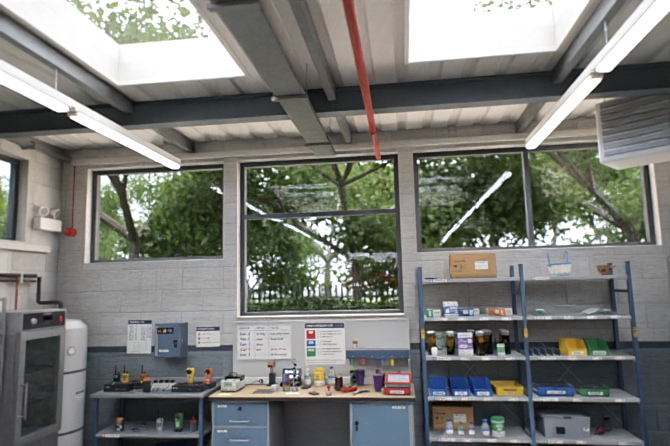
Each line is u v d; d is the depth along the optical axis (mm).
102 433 4692
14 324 4079
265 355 5020
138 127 4256
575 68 3789
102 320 5333
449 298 4901
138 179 31718
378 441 4256
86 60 3473
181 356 5019
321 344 4965
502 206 10197
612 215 10193
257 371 5019
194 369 5142
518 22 3513
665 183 4773
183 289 5263
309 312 5159
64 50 3288
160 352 5039
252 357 5034
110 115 4297
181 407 5111
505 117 4921
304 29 2879
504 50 3501
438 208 9441
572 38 3305
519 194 10371
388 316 4955
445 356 4450
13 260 4855
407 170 5105
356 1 2845
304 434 4890
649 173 4888
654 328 4636
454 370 4813
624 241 11220
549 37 3473
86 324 5352
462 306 4878
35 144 5045
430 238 9184
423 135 5128
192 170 5534
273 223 10884
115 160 5483
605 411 4603
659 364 4593
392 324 4904
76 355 4868
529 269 4837
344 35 3182
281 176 10112
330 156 5272
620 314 4368
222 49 3781
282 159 5348
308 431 4889
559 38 3378
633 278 4709
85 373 5001
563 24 3290
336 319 5017
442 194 9383
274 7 2881
